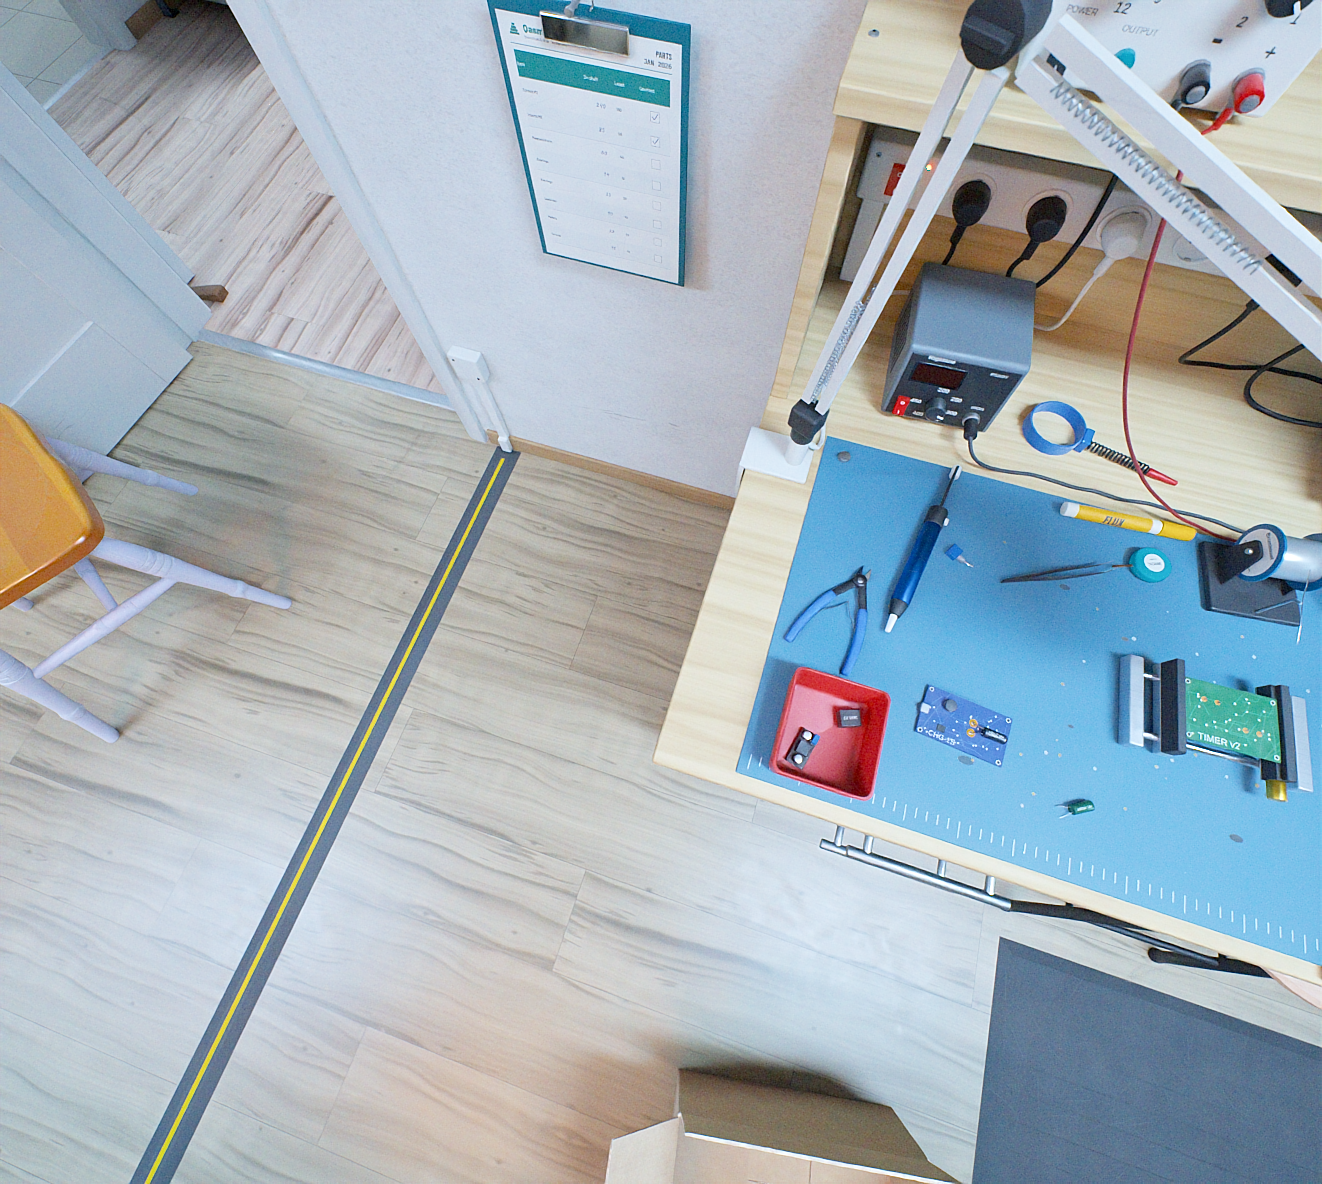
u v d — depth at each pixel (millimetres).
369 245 1060
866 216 708
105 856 1259
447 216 962
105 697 1378
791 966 1187
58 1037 1147
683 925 1213
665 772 1318
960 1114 1104
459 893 1234
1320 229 579
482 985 1177
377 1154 1084
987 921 1215
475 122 799
